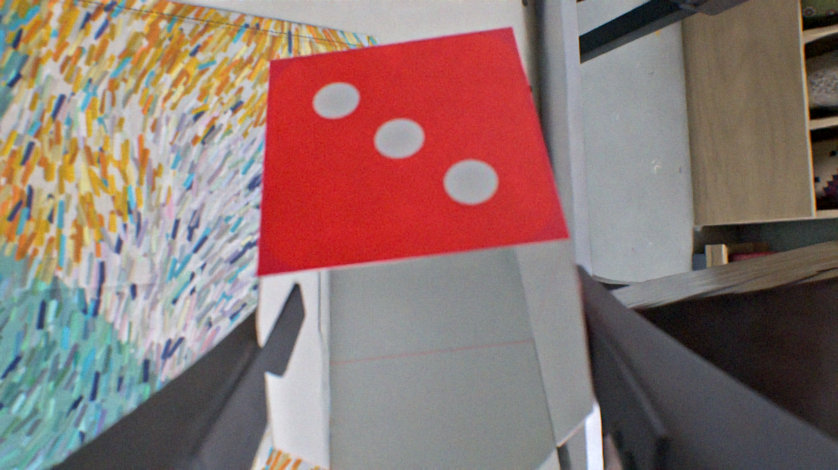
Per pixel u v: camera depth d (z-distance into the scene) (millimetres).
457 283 136
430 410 122
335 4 369
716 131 1772
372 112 101
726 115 1741
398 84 104
